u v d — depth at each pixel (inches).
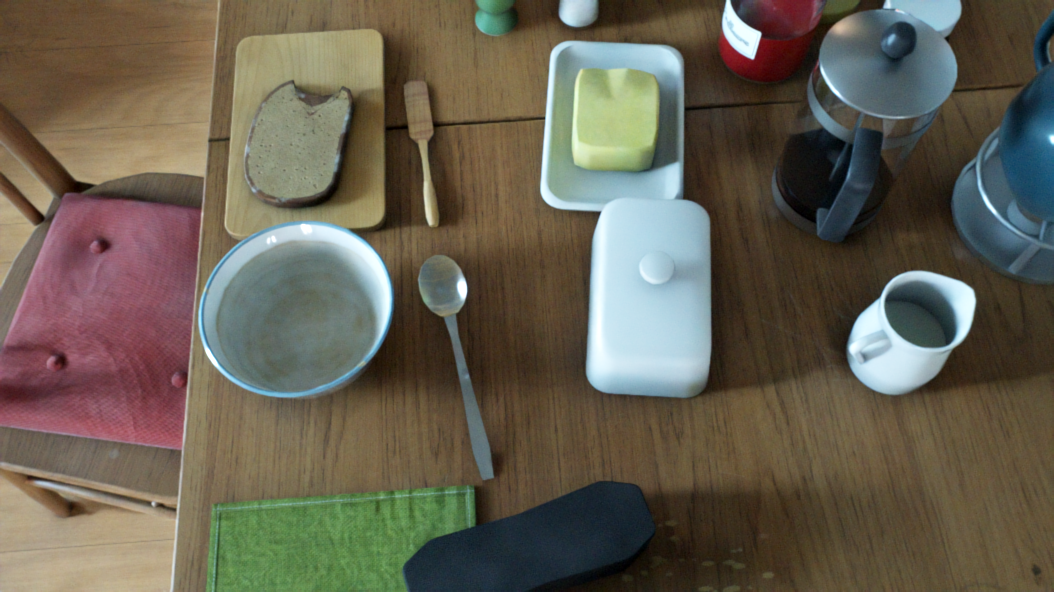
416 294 33.34
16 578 58.62
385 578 29.22
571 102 36.27
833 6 37.65
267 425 31.45
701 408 31.48
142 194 48.78
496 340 32.58
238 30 38.26
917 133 28.82
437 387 31.91
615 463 30.76
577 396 31.71
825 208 32.43
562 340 32.55
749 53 35.44
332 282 32.80
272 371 31.52
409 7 38.63
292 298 32.70
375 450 31.05
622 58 37.07
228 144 36.02
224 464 30.92
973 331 32.48
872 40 28.36
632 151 33.75
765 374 31.94
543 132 36.06
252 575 29.32
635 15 38.31
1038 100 28.94
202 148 71.38
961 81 36.75
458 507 30.09
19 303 45.48
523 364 32.21
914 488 30.30
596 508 28.11
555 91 36.21
